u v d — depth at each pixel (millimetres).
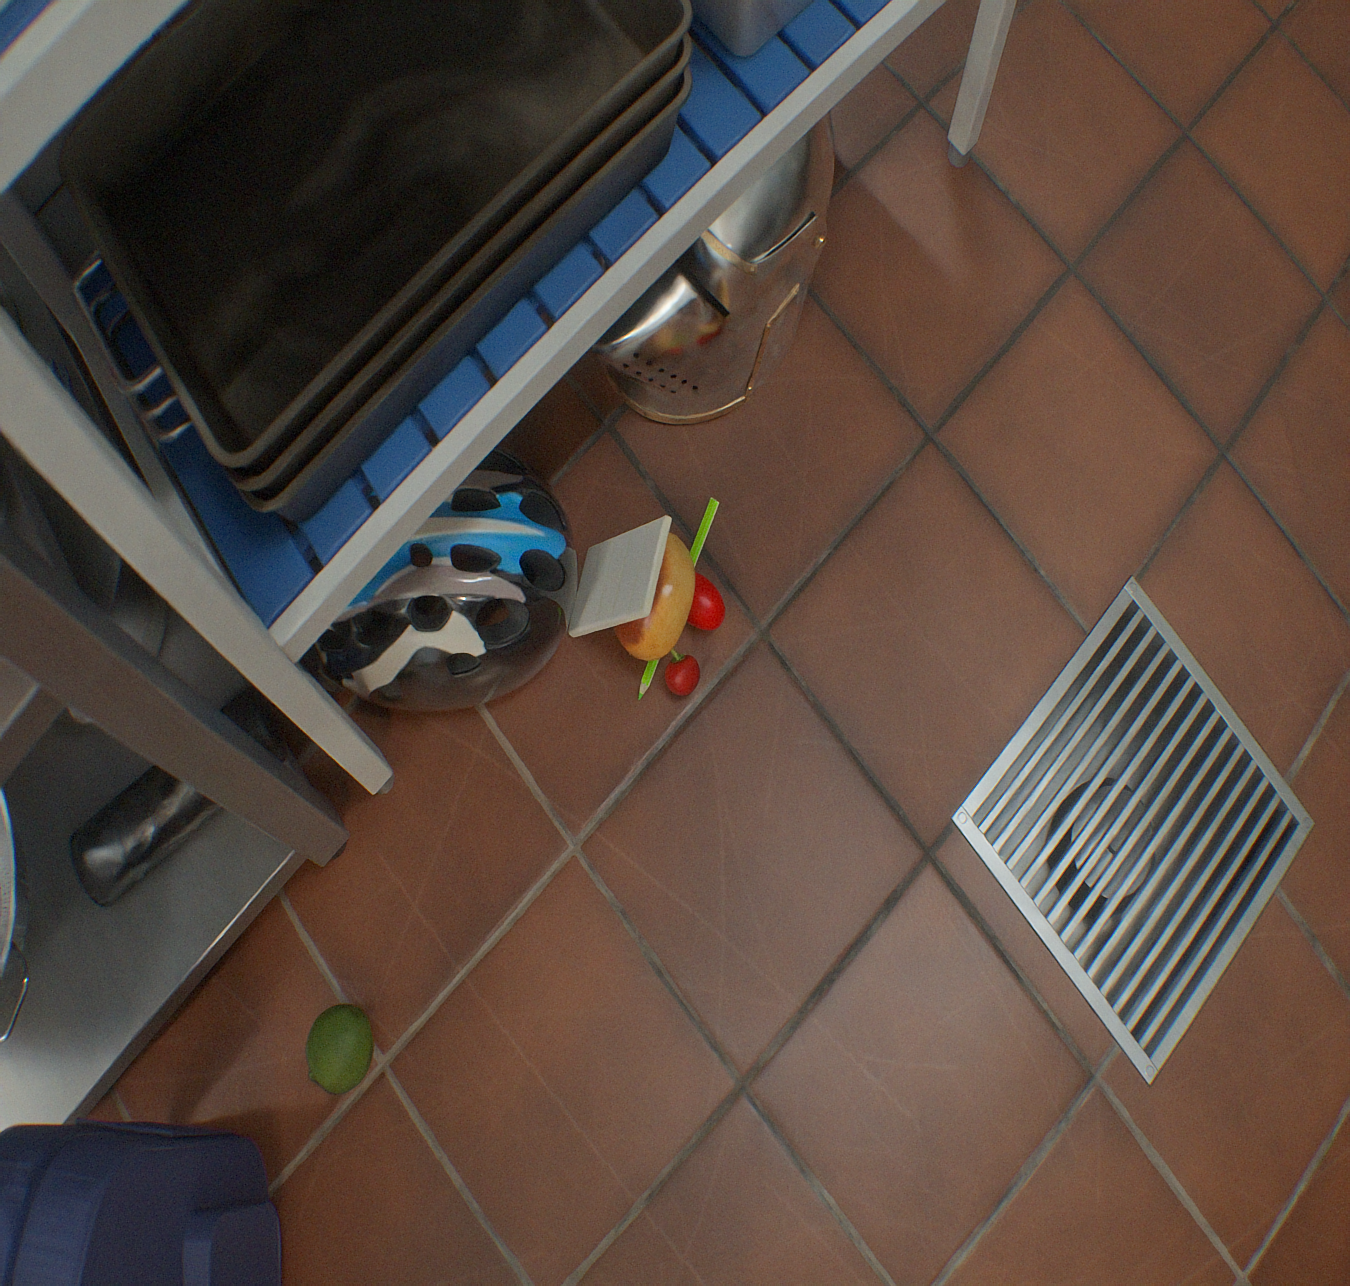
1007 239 1258
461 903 1080
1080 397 1209
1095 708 1122
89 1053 943
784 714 1124
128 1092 1029
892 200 1269
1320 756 1108
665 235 851
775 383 1212
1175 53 1333
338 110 810
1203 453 1193
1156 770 1106
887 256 1251
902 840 1093
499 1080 1039
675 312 1070
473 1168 1019
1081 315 1234
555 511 1081
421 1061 1043
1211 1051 1037
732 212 1008
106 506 538
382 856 1091
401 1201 1010
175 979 962
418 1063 1042
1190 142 1298
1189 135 1300
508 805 1103
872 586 1156
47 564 560
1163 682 1128
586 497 1181
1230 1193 1001
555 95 810
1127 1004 1190
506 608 1152
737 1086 1038
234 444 712
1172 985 1065
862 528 1171
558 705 1127
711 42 896
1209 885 1221
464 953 1068
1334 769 1105
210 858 989
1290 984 1051
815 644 1142
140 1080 1032
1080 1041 1043
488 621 1149
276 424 671
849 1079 1038
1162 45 1336
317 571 1026
